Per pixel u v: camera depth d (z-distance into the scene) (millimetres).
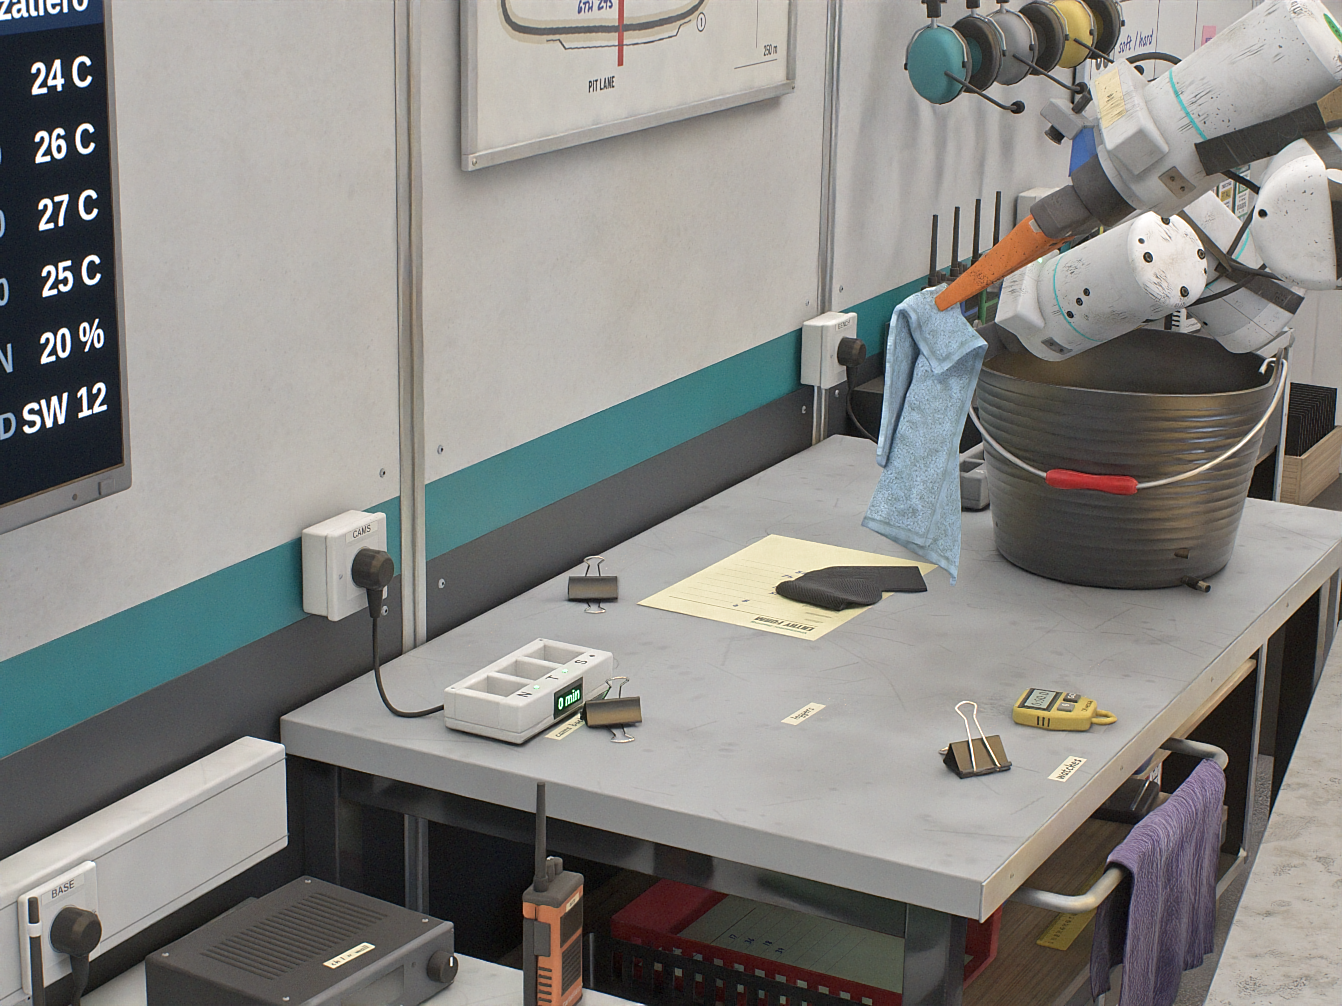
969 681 2508
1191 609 2730
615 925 2712
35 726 2098
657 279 2917
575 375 2786
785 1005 2635
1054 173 4001
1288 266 1924
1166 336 2978
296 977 2099
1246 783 4034
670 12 2826
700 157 2963
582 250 2759
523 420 2704
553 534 2796
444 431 2573
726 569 2832
